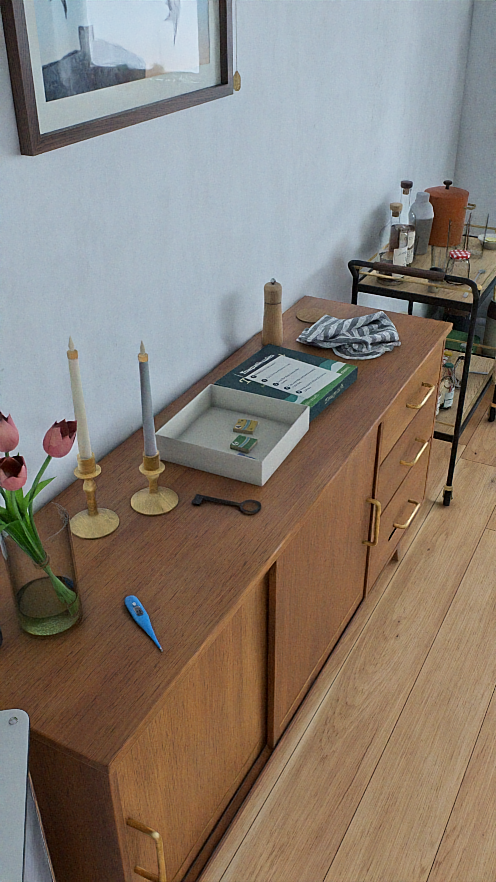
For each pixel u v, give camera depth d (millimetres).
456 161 3704
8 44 1216
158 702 1168
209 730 1486
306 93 2173
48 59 1299
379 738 2073
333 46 2253
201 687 1403
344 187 2576
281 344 2168
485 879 1758
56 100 1335
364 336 2095
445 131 3443
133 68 1494
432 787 1952
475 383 3083
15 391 1432
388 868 1781
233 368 2059
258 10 1850
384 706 2160
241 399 1843
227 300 2057
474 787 1951
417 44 2867
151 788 1317
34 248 1387
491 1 3338
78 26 1340
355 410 1877
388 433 2004
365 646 2342
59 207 1418
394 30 2636
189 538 1483
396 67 2734
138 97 1525
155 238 1705
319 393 1873
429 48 2995
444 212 2902
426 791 1943
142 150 1590
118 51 1445
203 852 1596
